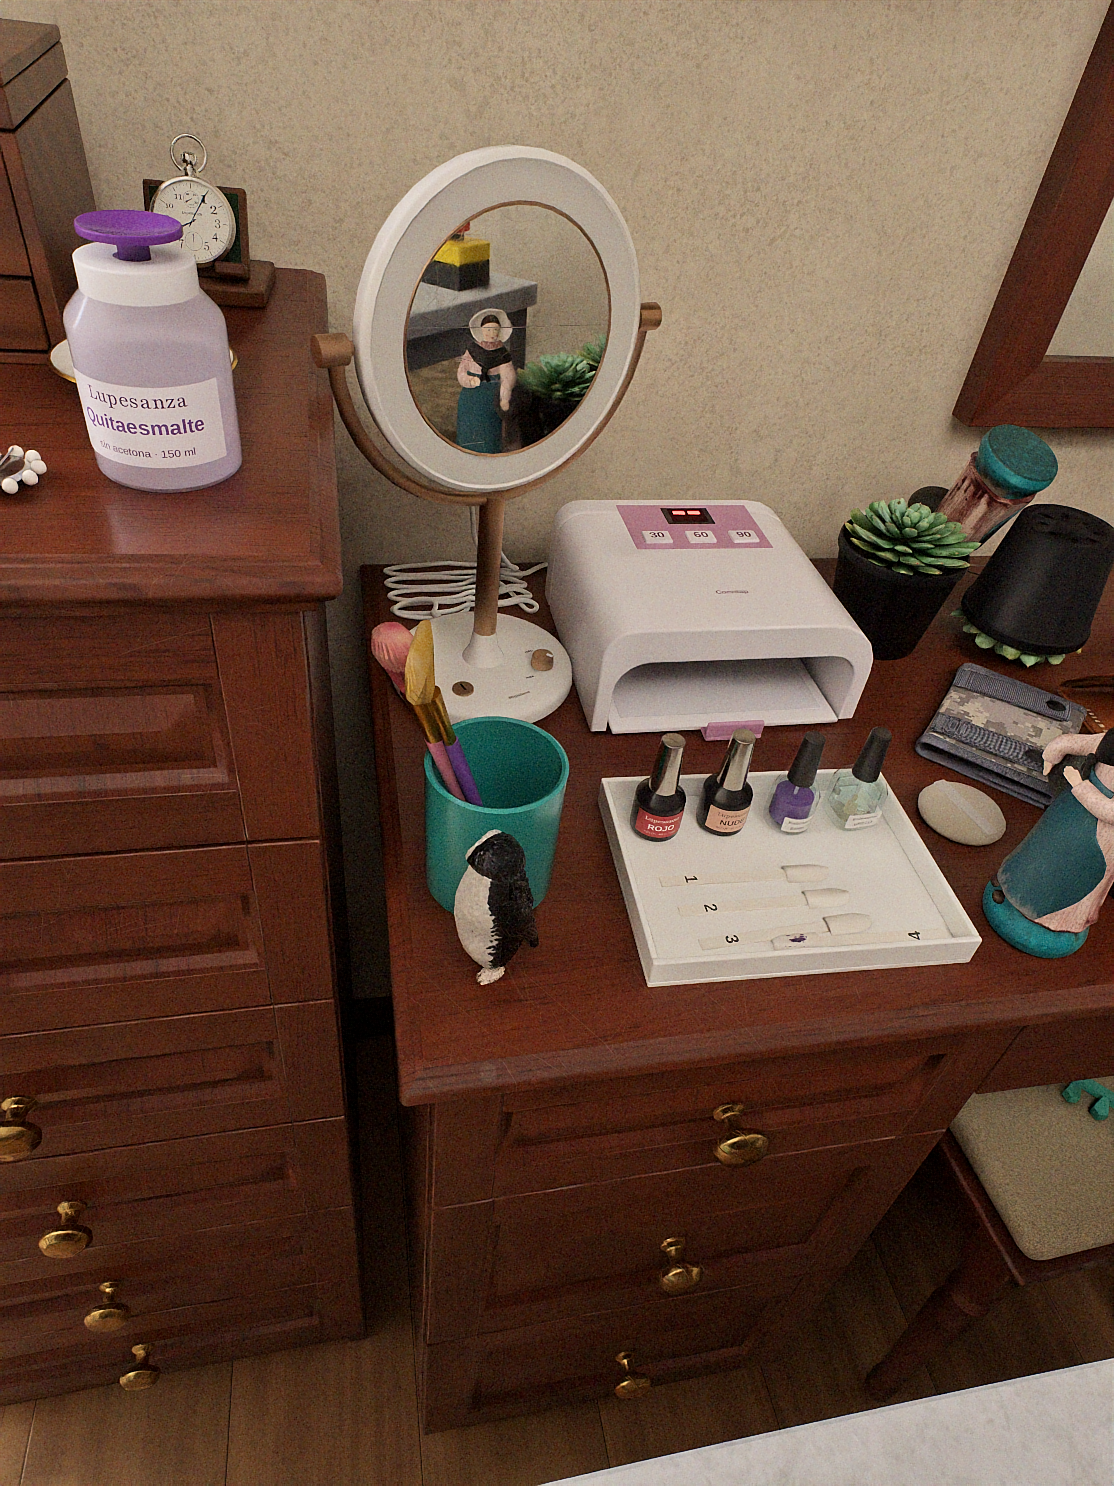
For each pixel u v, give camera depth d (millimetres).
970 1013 550
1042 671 824
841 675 730
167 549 385
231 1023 603
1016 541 774
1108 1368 321
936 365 842
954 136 723
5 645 401
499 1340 793
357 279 705
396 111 643
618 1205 678
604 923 567
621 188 700
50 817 466
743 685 750
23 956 527
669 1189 660
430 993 519
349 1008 995
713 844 621
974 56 691
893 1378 1017
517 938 507
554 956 546
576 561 724
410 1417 1012
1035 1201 790
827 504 915
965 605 824
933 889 601
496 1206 623
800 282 771
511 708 682
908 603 764
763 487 889
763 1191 708
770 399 832
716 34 651
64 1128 643
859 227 752
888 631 787
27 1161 661
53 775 459
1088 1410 311
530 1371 866
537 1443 1006
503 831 504
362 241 689
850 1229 783
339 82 627
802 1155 666
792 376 822
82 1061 598
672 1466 288
